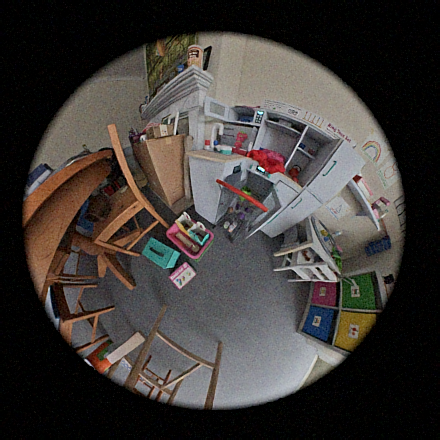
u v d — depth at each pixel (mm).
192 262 588
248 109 208
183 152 546
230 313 369
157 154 389
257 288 488
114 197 335
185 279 463
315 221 394
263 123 242
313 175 218
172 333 213
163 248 464
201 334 245
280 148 372
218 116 272
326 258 216
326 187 182
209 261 608
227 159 291
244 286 502
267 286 492
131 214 340
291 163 392
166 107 261
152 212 471
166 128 281
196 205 765
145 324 199
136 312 238
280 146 360
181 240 605
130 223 692
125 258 476
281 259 638
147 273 466
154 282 439
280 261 626
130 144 805
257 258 645
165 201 880
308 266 268
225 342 202
